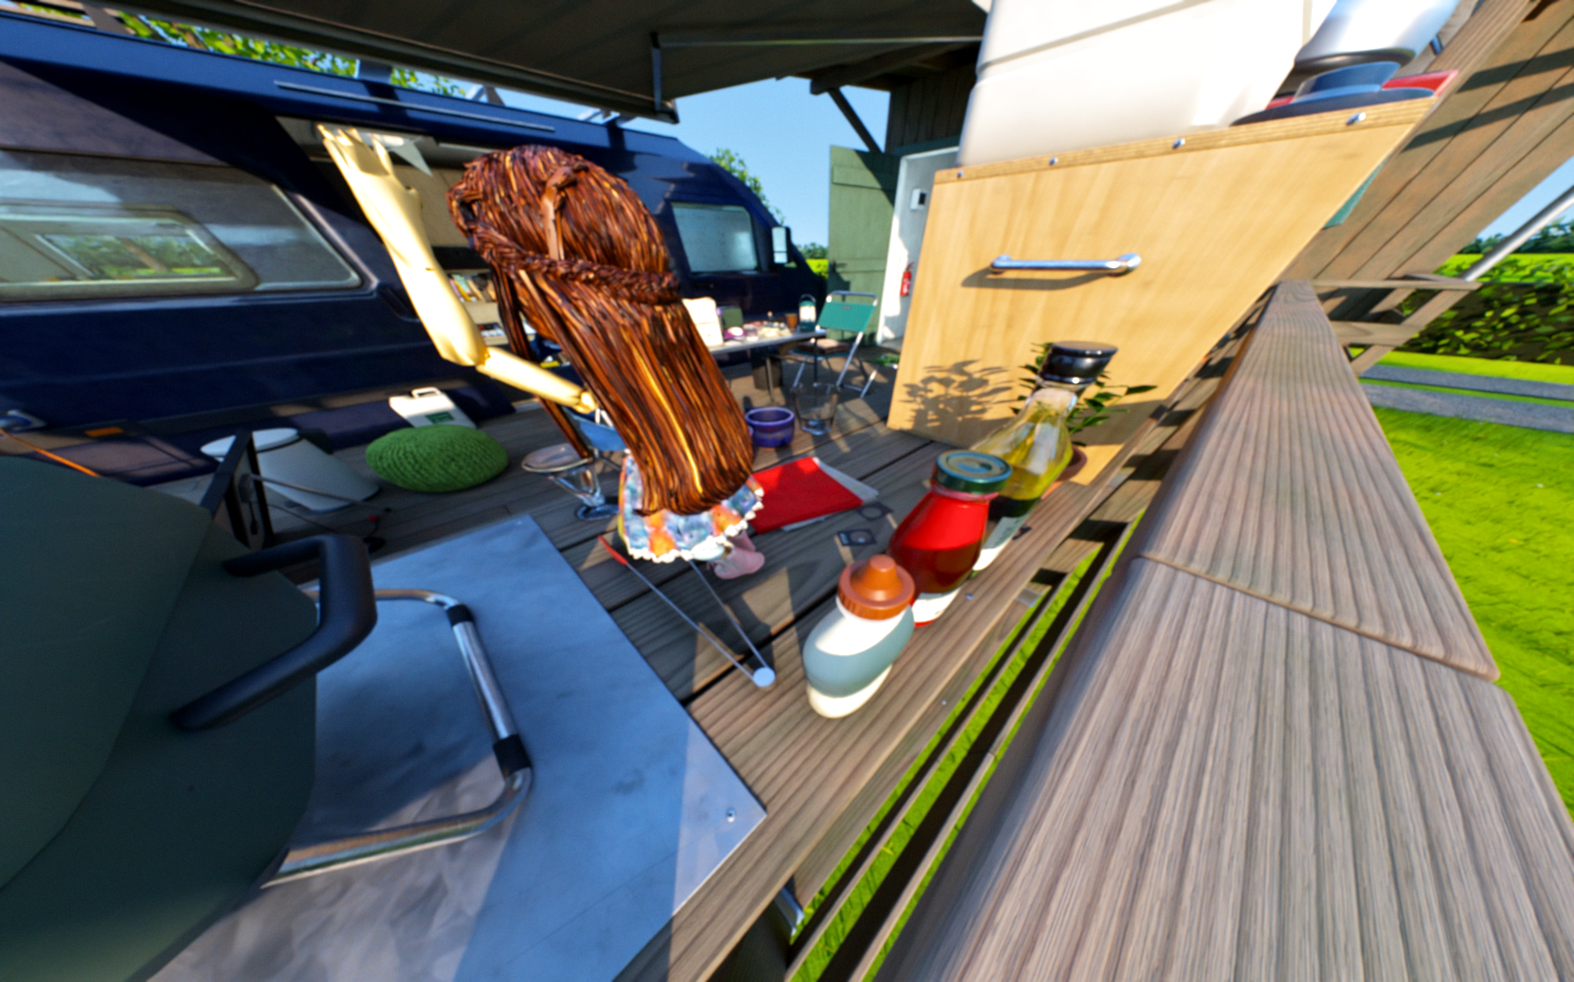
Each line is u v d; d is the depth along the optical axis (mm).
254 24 1417
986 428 531
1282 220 267
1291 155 250
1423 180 1846
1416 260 1987
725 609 299
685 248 2926
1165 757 94
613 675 269
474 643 282
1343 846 79
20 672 98
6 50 1234
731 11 1233
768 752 227
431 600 307
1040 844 80
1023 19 306
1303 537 165
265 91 1544
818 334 2078
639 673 270
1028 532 405
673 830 195
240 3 1363
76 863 89
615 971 157
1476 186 1775
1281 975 65
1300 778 90
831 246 3347
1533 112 1608
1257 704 104
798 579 349
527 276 121
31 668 100
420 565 368
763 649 287
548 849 190
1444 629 125
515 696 256
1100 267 323
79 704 101
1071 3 286
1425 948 68
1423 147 1799
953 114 2830
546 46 1584
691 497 205
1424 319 1557
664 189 2600
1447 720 100
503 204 115
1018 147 354
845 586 131
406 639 296
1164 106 288
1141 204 306
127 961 103
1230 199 276
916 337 514
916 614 275
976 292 429
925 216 3980
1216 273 303
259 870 129
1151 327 349
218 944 164
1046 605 899
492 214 117
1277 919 71
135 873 99
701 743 230
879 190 3266
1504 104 1633
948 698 926
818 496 457
